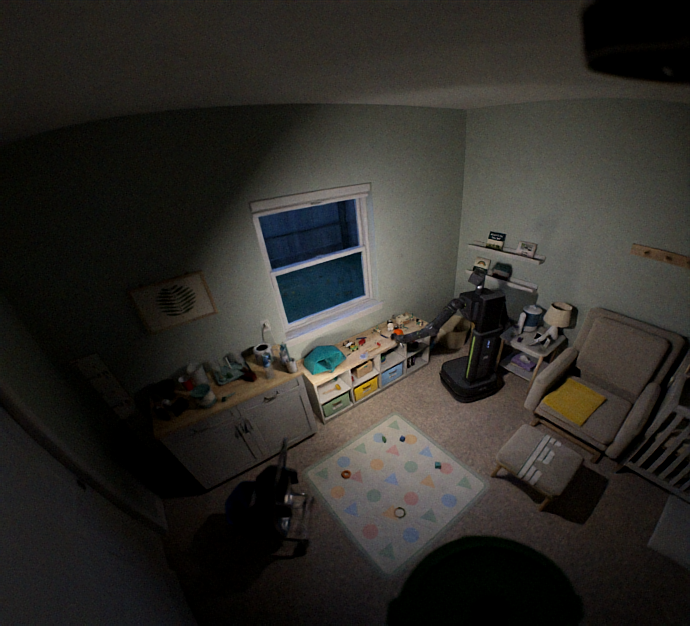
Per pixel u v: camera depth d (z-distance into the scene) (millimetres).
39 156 1123
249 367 2112
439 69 1170
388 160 2271
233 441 1979
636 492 1645
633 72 500
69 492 1125
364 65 1067
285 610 1336
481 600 812
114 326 1652
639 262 1889
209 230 1756
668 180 1532
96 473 1369
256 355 2091
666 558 1131
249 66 929
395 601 869
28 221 1206
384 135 2155
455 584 890
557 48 812
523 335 2653
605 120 1692
